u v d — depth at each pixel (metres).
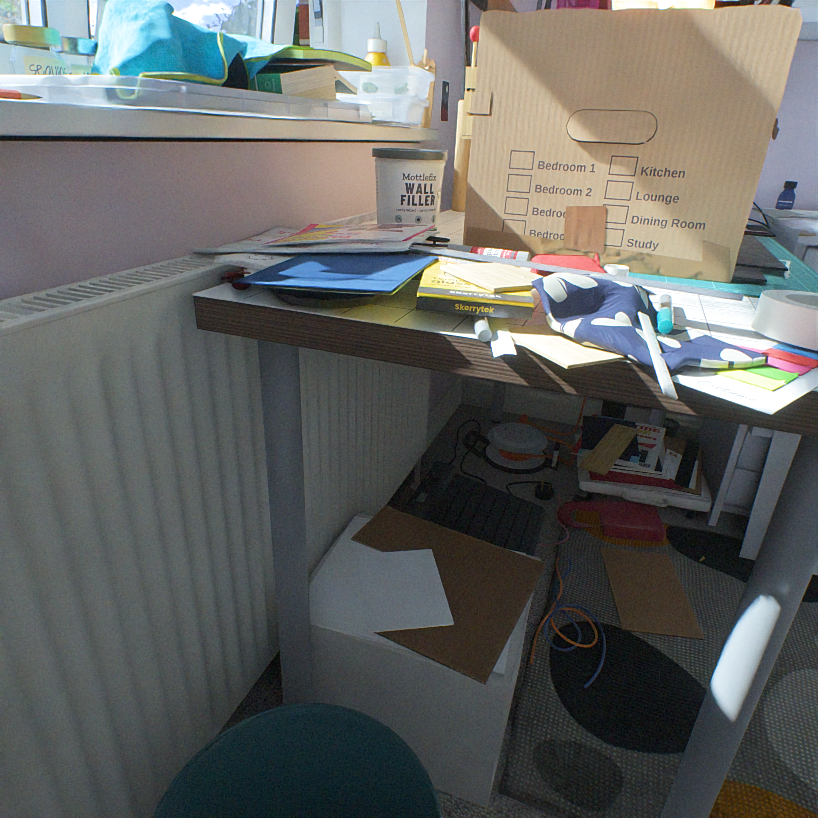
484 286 0.485
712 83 0.605
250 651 0.827
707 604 1.223
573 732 0.945
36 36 0.537
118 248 0.591
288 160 0.841
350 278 0.501
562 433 1.911
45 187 0.506
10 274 0.492
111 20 0.547
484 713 0.767
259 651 0.854
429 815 0.563
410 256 0.589
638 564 1.321
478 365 0.470
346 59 0.738
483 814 0.833
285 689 0.792
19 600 0.460
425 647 0.770
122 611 0.574
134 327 0.514
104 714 0.569
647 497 1.473
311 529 0.937
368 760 0.648
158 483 0.588
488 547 0.963
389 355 0.496
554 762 0.895
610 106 0.645
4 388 0.412
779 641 0.511
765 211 1.419
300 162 0.871
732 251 0.656
